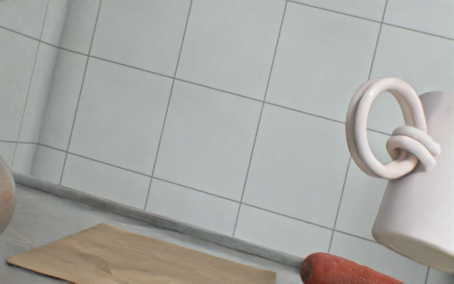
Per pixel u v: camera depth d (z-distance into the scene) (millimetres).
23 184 1040
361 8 1218
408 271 1195
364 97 516
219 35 1260
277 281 839
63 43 1311
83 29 1305
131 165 1283
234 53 1255
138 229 930
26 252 649
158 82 1278
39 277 591
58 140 1309
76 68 1306
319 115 1227
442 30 1194
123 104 1288
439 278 1186
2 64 1144
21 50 1190
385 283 842
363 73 1215
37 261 631
